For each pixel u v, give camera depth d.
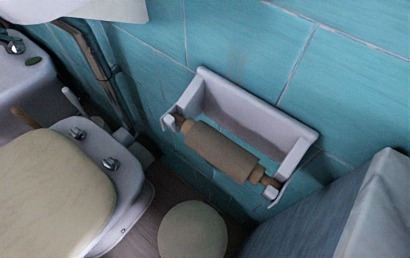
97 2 0.261
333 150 0.282
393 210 0.183
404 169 0.202
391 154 0.209
